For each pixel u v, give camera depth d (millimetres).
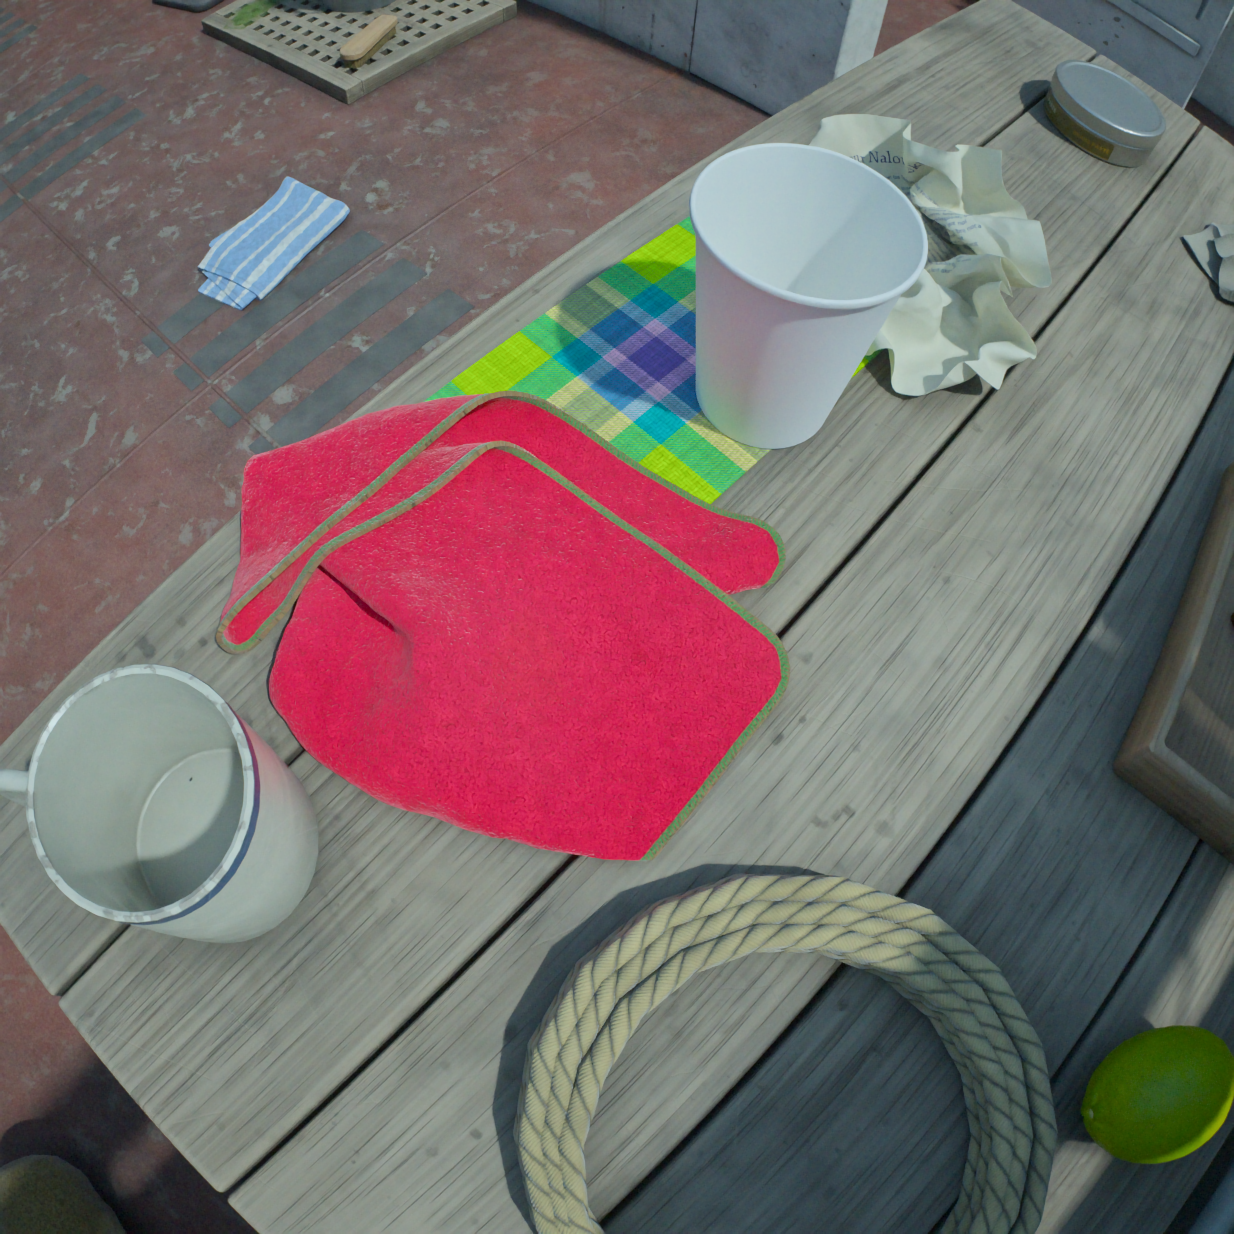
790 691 379
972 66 565
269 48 1678
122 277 1459
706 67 1662
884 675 383
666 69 1707
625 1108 315
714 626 373
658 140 1608
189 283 1450
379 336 1405
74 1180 840
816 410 392
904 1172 305
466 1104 314
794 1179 305
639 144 1601
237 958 330
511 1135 310
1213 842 351
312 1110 311
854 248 373
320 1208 294
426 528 383
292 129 1614
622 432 421
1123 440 436
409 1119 310
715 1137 311
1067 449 432
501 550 380
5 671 1175
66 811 285
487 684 351
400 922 339
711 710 372
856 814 360
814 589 398
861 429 429
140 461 1311
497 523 387
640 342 442
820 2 1358
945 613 395
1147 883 350
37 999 1005
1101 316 470
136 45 1782
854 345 345
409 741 341
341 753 347
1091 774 368
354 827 352
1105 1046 323
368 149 1585
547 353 437
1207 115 1854
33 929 327
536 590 373
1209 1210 303
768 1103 317
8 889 332
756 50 1544
